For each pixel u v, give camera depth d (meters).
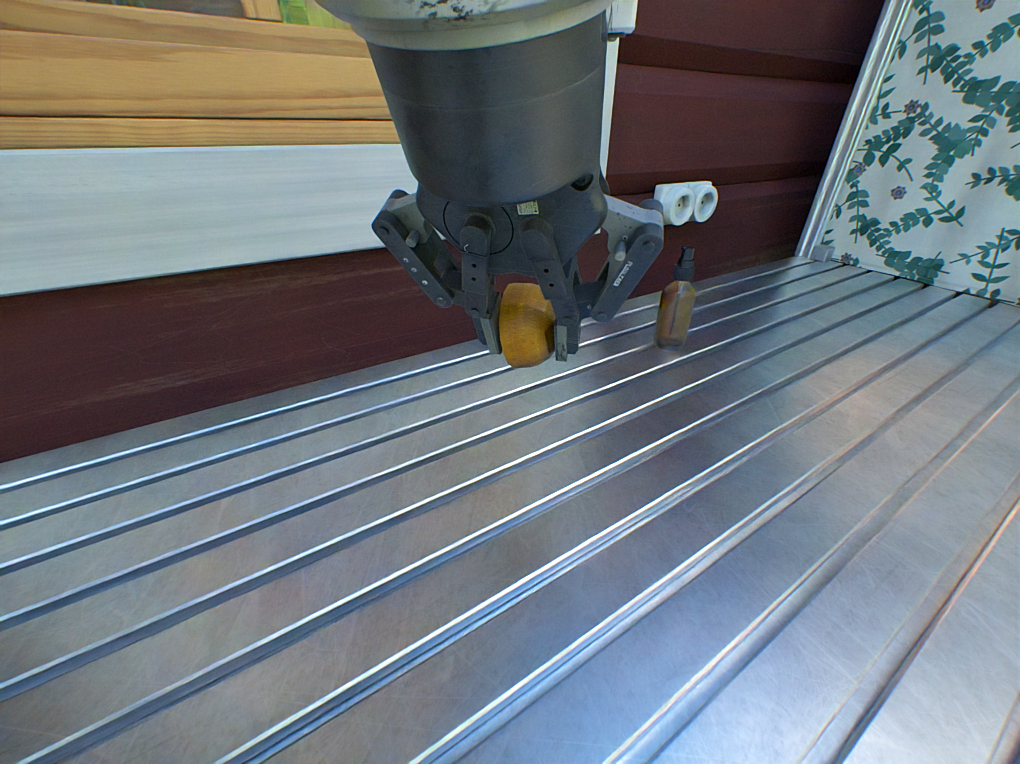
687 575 0.255
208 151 0.371
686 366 0.450
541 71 0.104
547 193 0.133
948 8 0.598
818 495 0.296
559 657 0.206
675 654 0.206
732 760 0.172
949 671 0.201
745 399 0.400
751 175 0.840
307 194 0.426
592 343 0.503
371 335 0.550
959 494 0.298
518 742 0.177
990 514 0.297
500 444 0.339
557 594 0.232
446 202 0.166
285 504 0.284
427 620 0.219
